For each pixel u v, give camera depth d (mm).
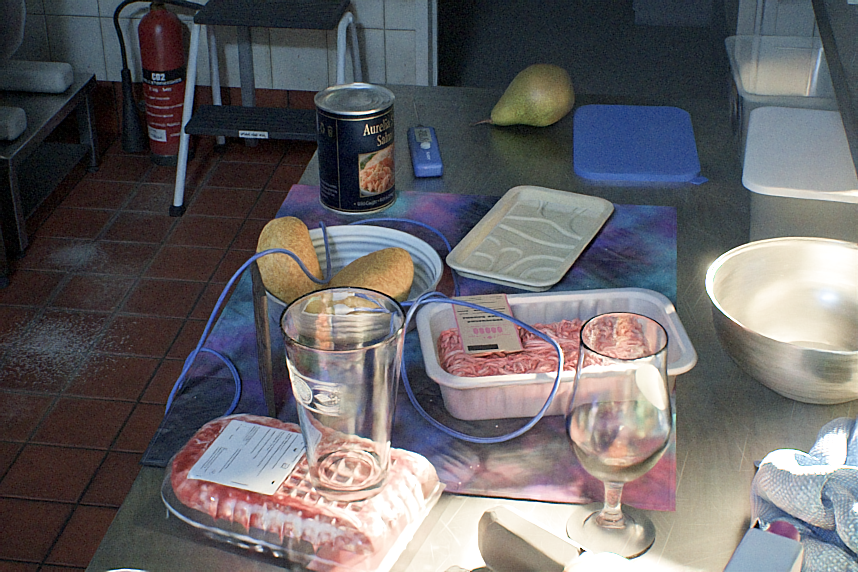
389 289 1276
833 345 1300
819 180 1364
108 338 2989
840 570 986
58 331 3016
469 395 1186
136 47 3807
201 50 3783
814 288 1319
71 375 2868
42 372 2875
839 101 1206
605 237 1494
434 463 1149
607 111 1779
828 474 1008
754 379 1257
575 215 1532
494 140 1722
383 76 3741
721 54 4091
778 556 631
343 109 1501
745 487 1121
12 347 2964
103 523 2452
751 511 1081
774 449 1165
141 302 3121
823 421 1199
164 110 3672
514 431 1188
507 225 1509
